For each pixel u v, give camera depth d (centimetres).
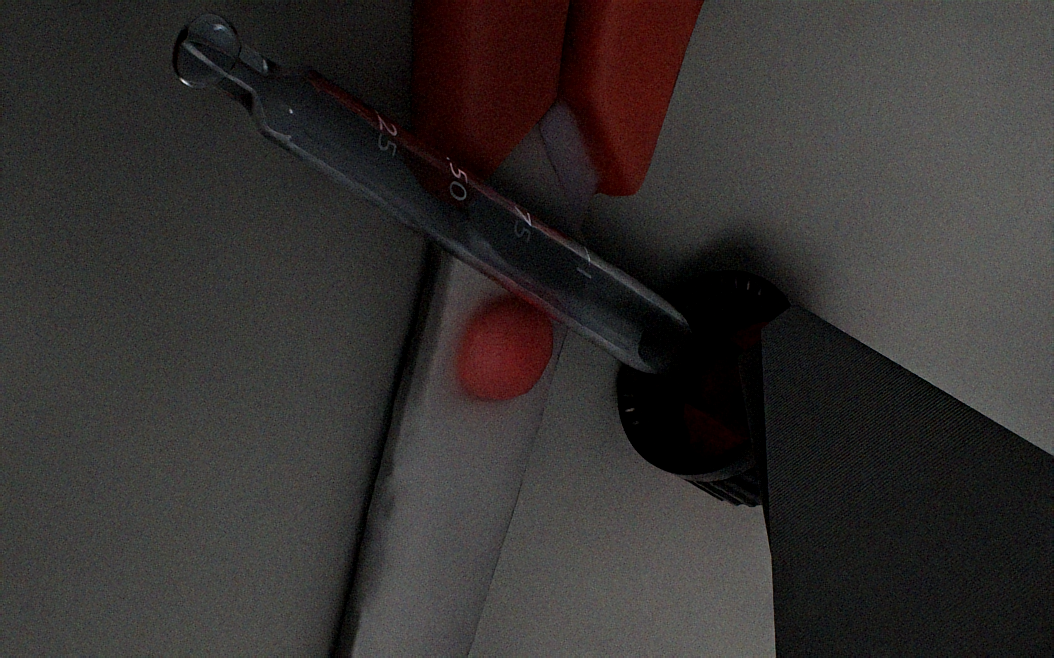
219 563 29.9
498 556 31.0
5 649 28.8
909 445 12.6
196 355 28.9
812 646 11.6
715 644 34.5
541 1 28.3
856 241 33.4
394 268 29.9
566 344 31.5
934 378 35.0
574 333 31.5
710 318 32.0
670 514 33.3
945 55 33.2
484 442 30.3
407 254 29.9
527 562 32.3
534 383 30.1
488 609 32.2
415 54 28.7
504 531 30.9
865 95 32.7
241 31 27.8
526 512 32.1
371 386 30.2
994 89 33.8
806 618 11.8
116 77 27.3
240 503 29.8
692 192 31.8
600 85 29.2
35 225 27.3
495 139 28.6
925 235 34.0
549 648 33.0
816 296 33.4
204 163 28.1
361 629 30.6
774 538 12.8
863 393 13.6
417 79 28.8
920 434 12.6
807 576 12.2
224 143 28.2
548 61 28.6
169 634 29.9
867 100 32.8
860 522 12.3
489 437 30.3
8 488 28.2
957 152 33.9
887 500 12.3
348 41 28.6
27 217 27.2
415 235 29.9
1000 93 33.9
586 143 29.9
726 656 34.6
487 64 28.2
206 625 30.1
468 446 30.2
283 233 28.9
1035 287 35.4
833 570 12.1
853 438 13.2
